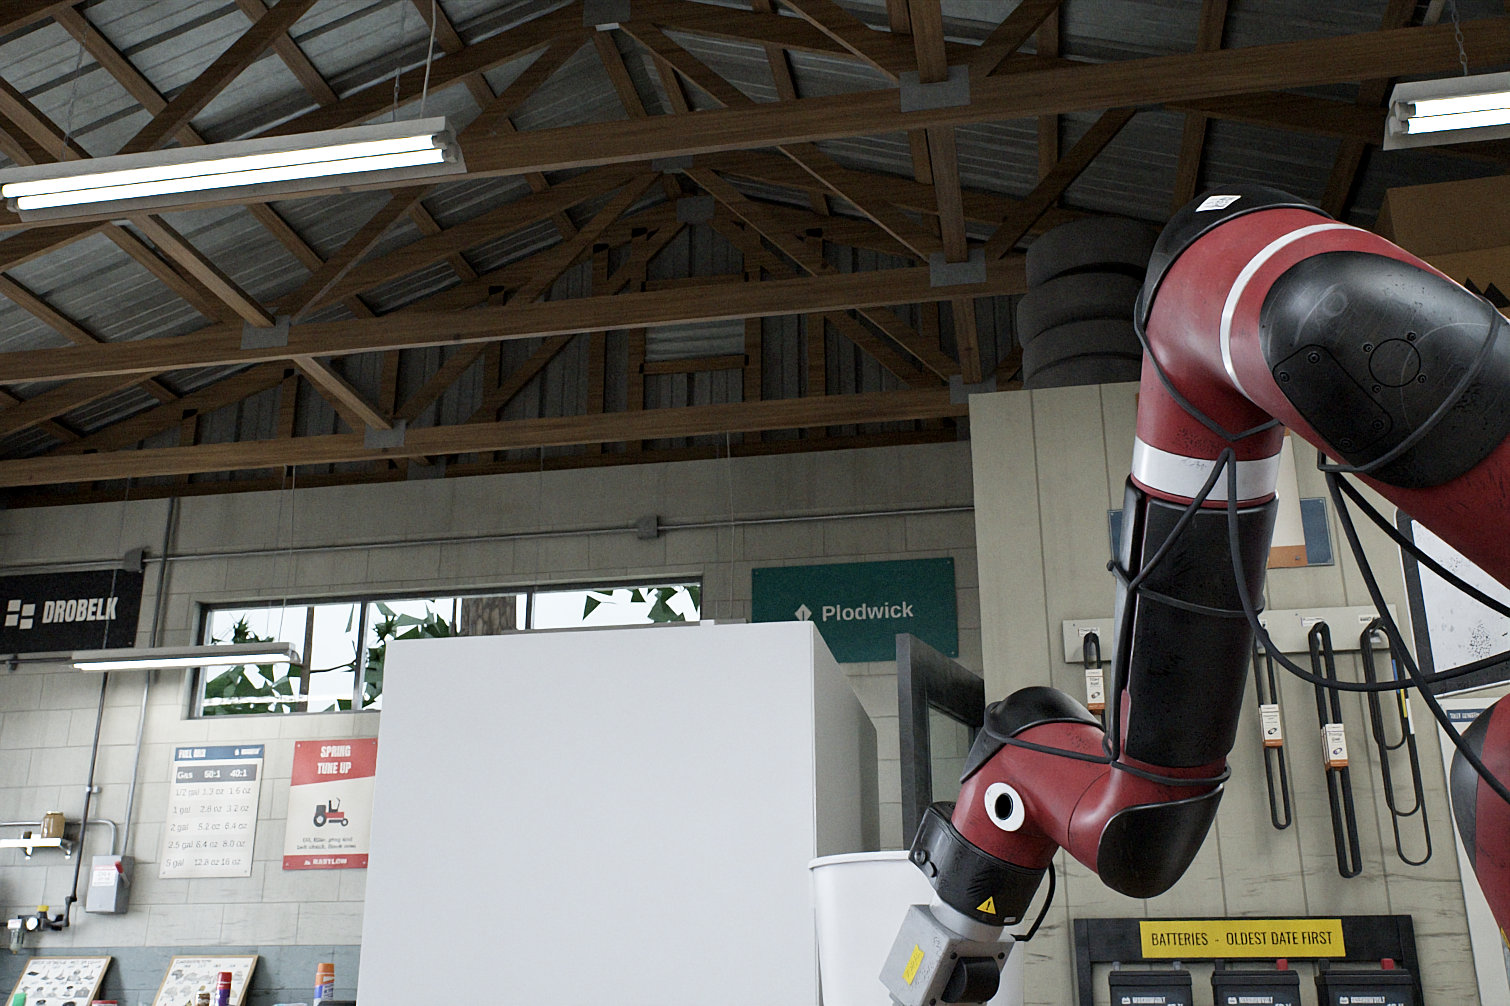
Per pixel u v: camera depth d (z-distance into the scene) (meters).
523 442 7.286
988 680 4.122
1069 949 3.850
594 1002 3.379
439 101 6.943
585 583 7.465
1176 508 0.883
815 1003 3.288
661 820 3.489
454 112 7.050
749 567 7.240
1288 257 0.724
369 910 3.551
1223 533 0.880
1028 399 4.372
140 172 3.565
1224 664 0.917
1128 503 0.918
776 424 7.048
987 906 1.107
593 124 4.862
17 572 8.071
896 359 7.625
